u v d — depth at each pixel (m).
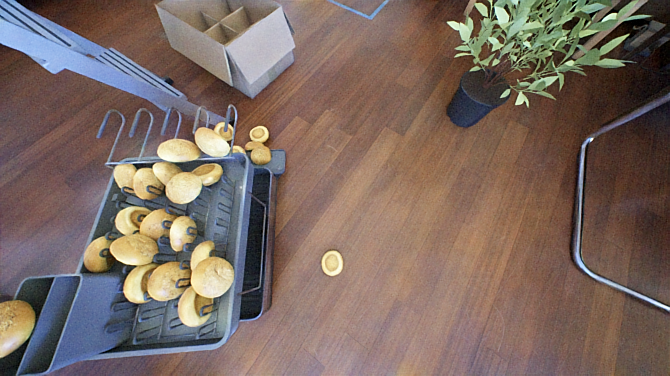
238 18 0.957
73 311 0.330
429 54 1.078
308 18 1.169
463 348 0.622
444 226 0.754
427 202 0.786
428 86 0.998
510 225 0.759
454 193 0.801
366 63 1.047
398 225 0.753
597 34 0.973
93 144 0.856
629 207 0.790
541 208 0.784
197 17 0.937
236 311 0.435
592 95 0.992
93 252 0.414
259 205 0.708
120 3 1.194
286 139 0.878
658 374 0.606
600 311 0.662
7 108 0.916
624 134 0.912
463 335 0.634
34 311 0.320
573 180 0.828
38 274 0.678
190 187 0.438
